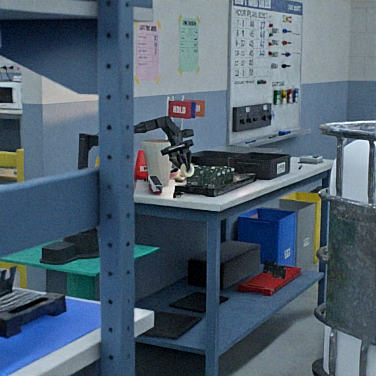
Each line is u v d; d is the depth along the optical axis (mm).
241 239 4916
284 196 5708
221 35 4569
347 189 2595
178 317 3587
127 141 1353
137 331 1529
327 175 4309
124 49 1321
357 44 6789
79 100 3388
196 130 4386
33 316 1474
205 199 3113
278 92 5319
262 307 3774
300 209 5438
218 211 3032
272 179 3637
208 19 4405
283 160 3737
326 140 6471
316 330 4172
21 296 1566
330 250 2633
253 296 3945
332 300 2644
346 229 2562
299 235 5159
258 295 3962
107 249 1375
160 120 3101
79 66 1374
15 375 1258
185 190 3209
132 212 1386
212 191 3161
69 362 1334
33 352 1350
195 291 4019
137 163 3607
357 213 2514
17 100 7961
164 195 3193
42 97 3164
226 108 4710
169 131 3128
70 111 3337
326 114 6415
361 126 2838
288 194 5778
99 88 1337
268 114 5192
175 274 4304
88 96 3444
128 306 1400
